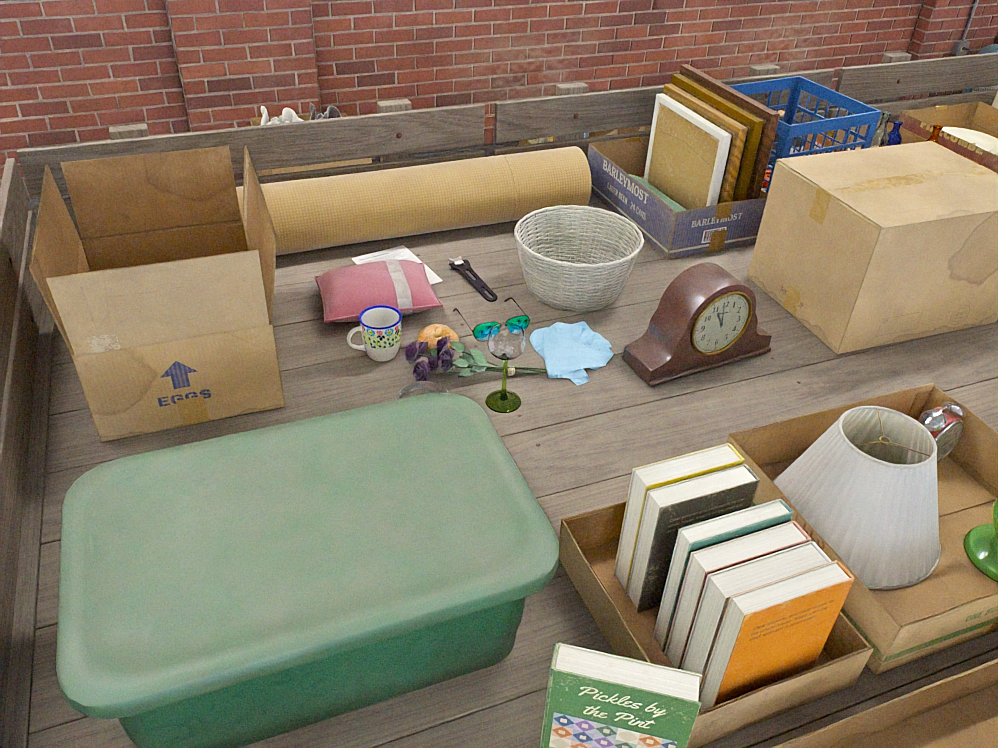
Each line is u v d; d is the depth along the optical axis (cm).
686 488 114.0
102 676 88.2
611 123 247.6
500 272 205.3
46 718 108.4
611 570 130.5
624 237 199.1
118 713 86.9
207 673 89.0
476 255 211.9
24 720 108.0
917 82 282.5
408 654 105.7
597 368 173.8
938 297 181.2
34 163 196.3
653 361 168.3
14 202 180.4
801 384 172.2
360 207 203.9
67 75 357.6
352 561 102.4
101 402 146.2
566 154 223.2
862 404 150.1
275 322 184.3
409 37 401.5
